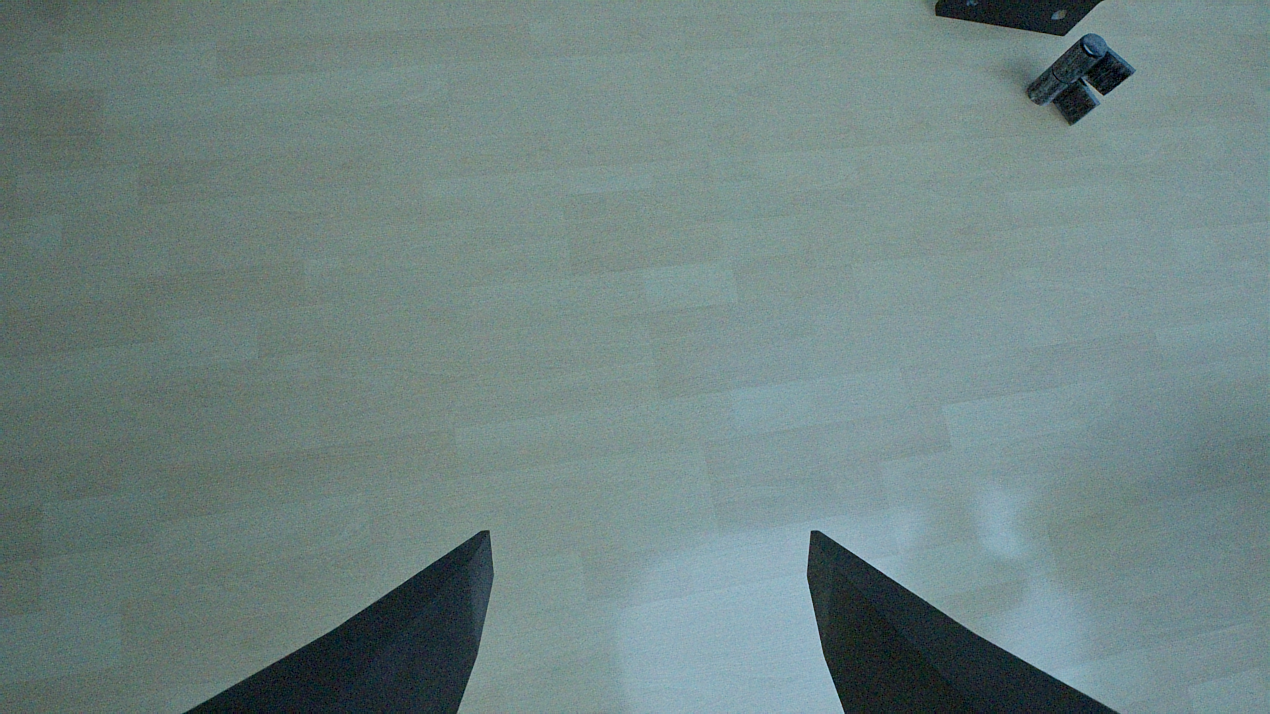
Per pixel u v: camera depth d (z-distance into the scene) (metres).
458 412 0.370
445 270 0.388
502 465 0.366
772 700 0.355
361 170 0.397
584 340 0.389
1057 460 0.410
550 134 0.419
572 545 0.361
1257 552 0.413
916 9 0.483
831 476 0.389
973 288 0.432
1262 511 0.421
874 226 0.433
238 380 0.358
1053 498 0.404
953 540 0.389
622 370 0.388
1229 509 0.418
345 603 0.339
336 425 0.360
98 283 0.361
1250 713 0.387
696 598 0.362
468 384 0.374
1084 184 0.464
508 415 0.373
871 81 0.461
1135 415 0.425
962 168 0.453
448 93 0.416
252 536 0.341
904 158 0.449
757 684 0.356
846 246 0.427
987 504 0.397
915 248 0.433
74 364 0.349
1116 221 0.460
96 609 0.323
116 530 0.333
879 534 0.384
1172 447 0.423
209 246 0.374
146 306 0.361
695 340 0.398
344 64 0.412
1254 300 0.460
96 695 0.314
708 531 0.372
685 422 0.385
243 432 0.352
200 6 0.409
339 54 0.413
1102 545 0.400
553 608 0.352
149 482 0.340
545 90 0.426
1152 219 0.465
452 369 0.375
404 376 0.371
